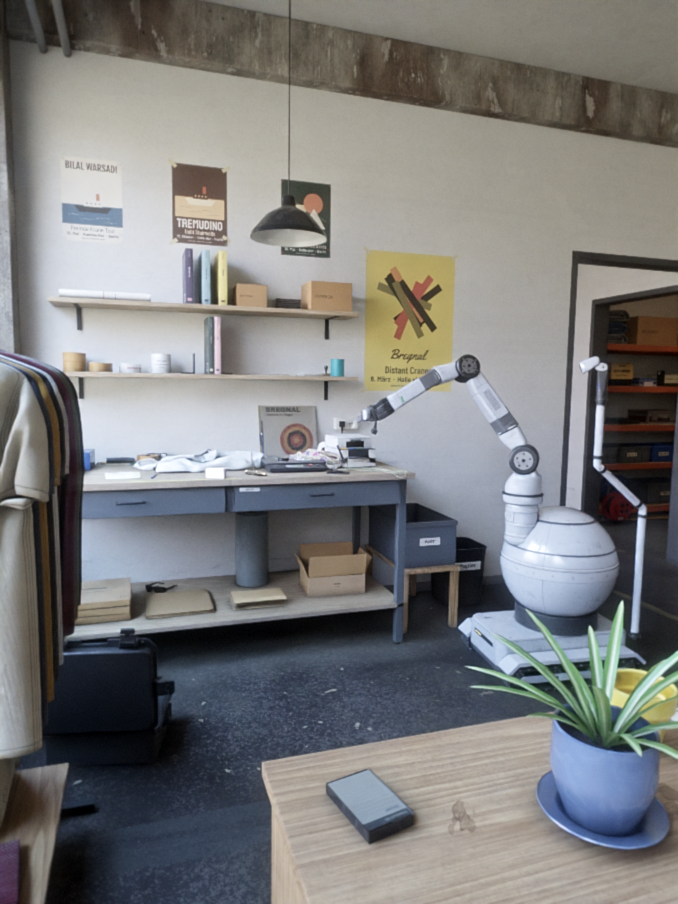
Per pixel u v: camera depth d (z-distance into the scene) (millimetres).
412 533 3386
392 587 4032
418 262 3866
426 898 678
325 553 3554
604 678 839
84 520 3424
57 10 2770
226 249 3508
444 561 3464
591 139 4152
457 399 4045
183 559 3610
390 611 3731
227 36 3302
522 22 3407
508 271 4063
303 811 814
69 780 2113
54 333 3284
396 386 3905
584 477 5948
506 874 713
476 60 3742
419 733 2428
